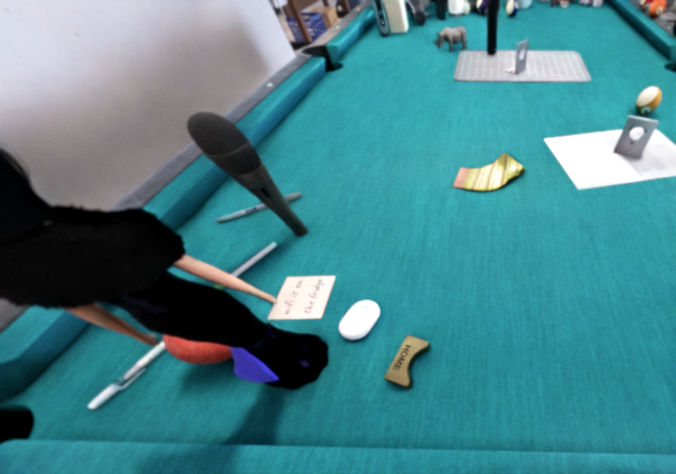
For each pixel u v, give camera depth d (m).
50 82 0.900
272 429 0.275
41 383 0.302
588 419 0.279
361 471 0.221
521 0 1.238
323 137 0.606
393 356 0.318
